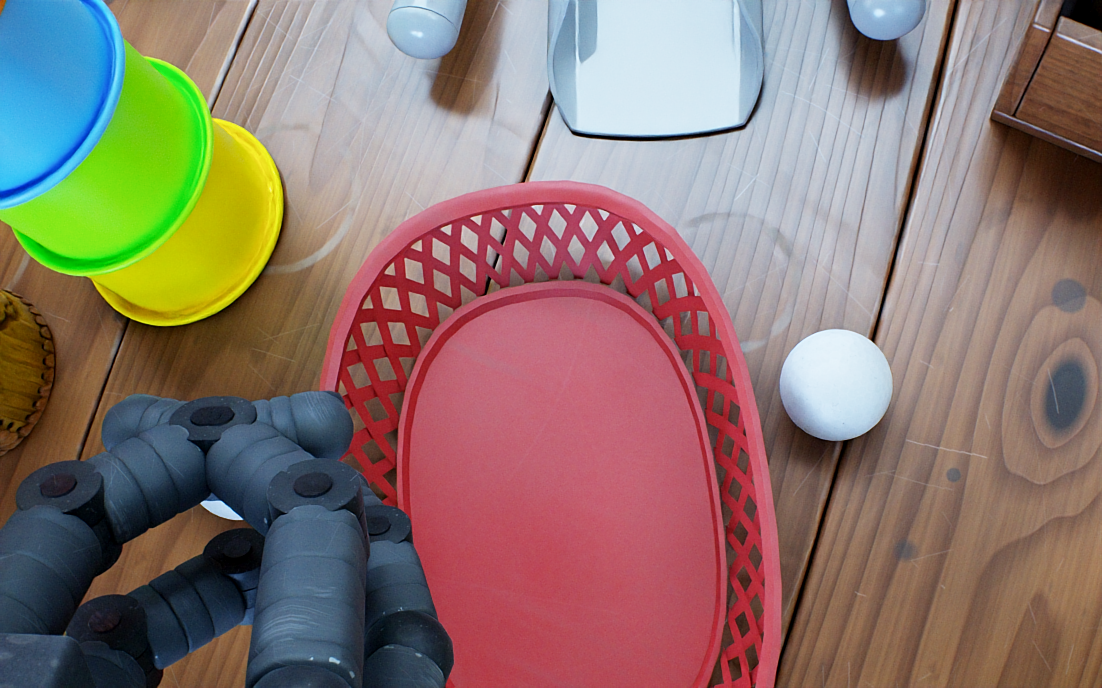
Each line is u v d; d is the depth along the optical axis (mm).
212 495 231
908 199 464
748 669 403
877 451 442
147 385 501
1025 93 429
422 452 469
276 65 526
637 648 437
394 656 221
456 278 468
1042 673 413
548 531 453
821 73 479
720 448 443
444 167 499
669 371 459
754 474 402
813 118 476
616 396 460
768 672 385
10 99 333
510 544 454
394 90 512
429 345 474
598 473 455
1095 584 417
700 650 433
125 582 483
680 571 441
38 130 352
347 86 516
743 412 408
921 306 451
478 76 506
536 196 438
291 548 194
